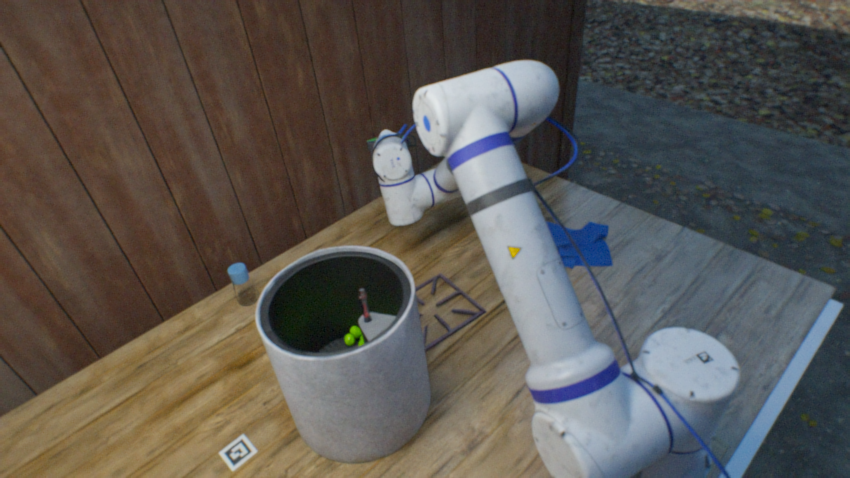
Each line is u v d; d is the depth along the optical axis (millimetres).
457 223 1751
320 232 1778
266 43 1477
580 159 3572
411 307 992
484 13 2038
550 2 2294
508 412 1190
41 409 1308
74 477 1158
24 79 1132
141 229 1450
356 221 1809
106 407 1296
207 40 1363
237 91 1477
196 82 1388
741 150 3771
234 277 1459
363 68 1747
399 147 1364
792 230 2834
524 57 2331
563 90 2675
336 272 1164
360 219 1816
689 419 869
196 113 1422
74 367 1483
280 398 1273
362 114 1826
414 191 1437
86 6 1154
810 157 3723
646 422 846
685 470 984
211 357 1392
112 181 1345
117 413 1279
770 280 1433
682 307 1386
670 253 1550
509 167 872
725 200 3086
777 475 1849
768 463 1884
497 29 2130
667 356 917
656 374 891
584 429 830
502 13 2110
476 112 871
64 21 1138
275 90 1557
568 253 1568
